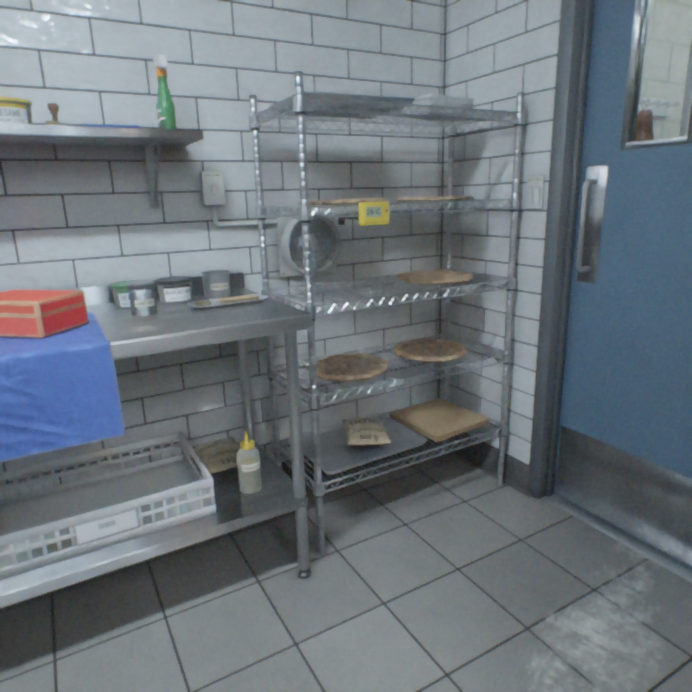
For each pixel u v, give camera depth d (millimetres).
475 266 2299
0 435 1200
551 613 1594
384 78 2146
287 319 1499
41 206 1658
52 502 1696
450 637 1517
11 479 1782
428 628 1551
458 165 2293
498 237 2157
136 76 1710
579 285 1950
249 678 1405
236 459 1859
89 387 1272
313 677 1403
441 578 1751
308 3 1931
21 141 1535
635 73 1664
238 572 1807
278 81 1938
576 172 1864
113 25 1650
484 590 1694
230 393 2108
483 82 2101
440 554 1870
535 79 1890
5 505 1686
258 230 2021
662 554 1829
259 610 1637
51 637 1558
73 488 1777
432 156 2342
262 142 1957
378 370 1914
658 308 1709
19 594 1328
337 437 2152
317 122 2046
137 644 1524
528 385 2140
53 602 1698
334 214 2168
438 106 1718
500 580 1734
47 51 1584
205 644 1517
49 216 1675
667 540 1804
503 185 2093
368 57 2092
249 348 2107
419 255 2423
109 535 1482
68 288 1744
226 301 1707
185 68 1776
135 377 1912
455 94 2244
